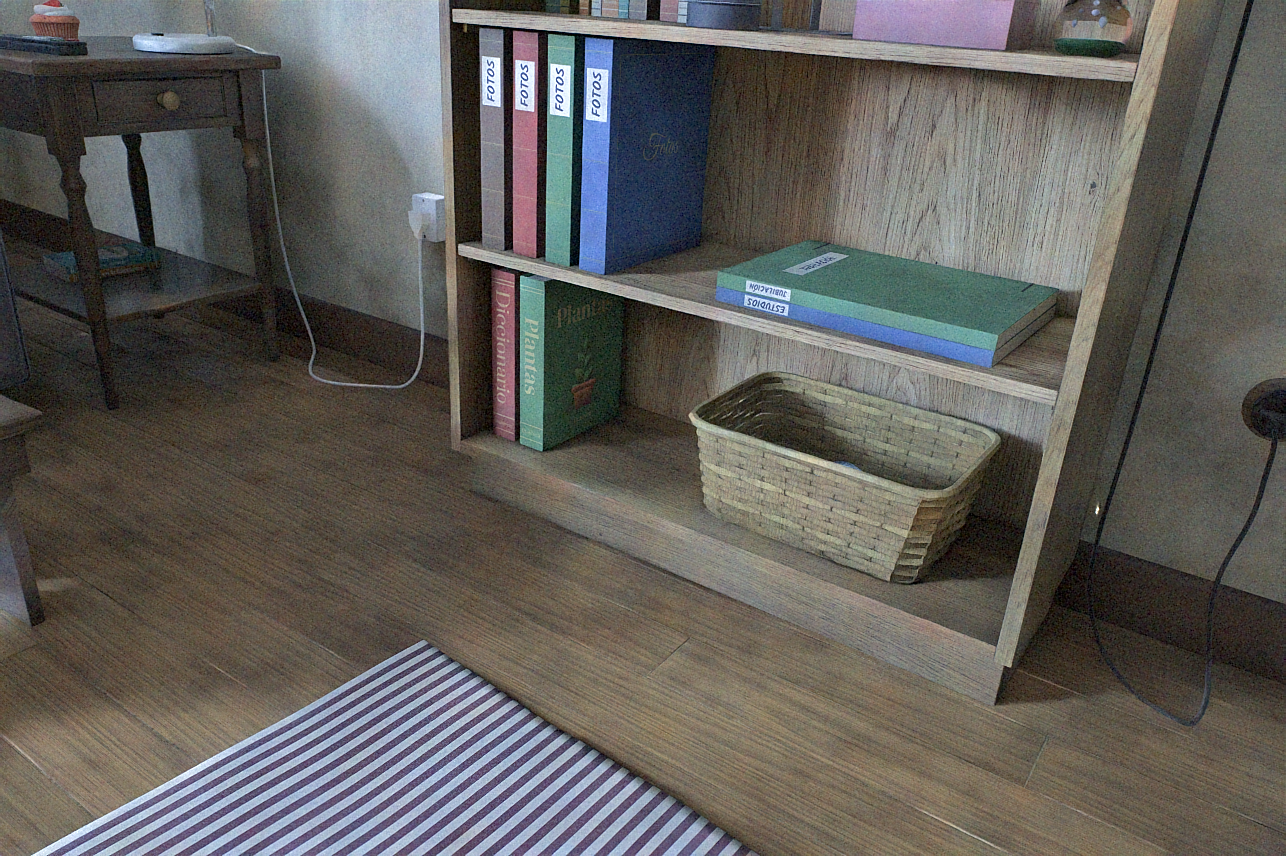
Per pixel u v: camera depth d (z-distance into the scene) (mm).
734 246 1458
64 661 1132
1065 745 1093
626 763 1030
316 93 1919
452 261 1390
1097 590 1316
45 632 1176
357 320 2039
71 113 1565
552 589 1320
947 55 929
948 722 1118
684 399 1600
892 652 1204
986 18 948
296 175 2031
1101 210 1159
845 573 1210
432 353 1937
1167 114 921
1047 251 1208
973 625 1123
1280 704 1181
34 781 963
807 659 1211
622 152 1228
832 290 1127
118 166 2411
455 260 1386
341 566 1343
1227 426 1178
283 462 1619
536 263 1306
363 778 983
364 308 2038
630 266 1312
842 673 1189
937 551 1220
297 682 1119
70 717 1047
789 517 1245
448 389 1943
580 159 1255
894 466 1375
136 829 905
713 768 1030
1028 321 1102
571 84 1206
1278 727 1142
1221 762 1082
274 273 2180
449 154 1329
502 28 1292
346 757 1006
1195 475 1215
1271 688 1209
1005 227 1228
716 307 1165
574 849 915
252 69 1770
